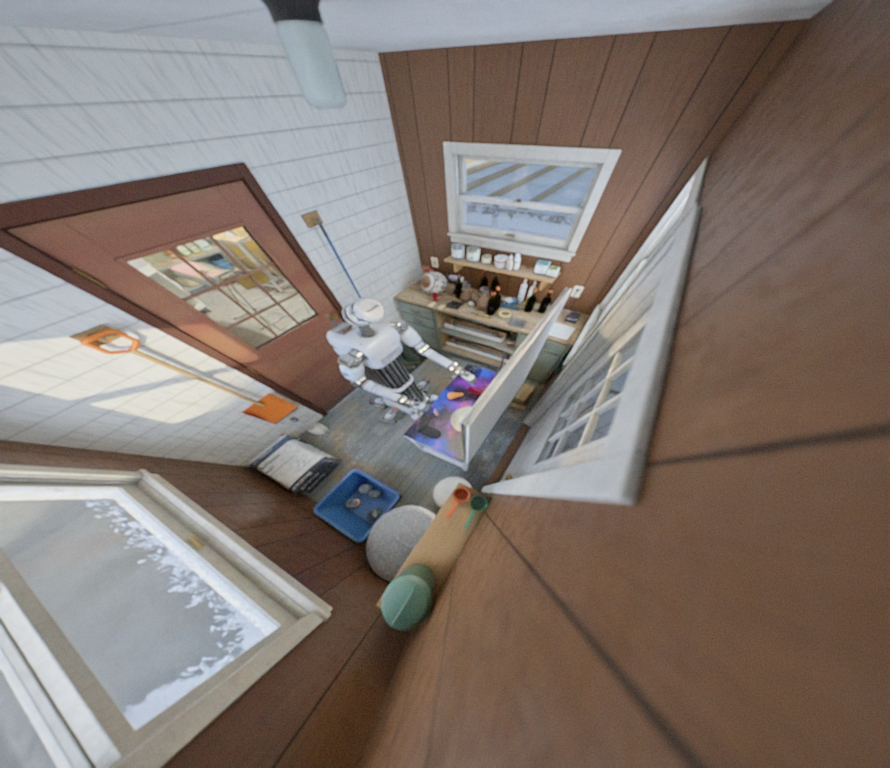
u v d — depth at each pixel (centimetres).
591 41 99.2
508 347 242.1
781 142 35.3
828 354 11.9
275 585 88.1
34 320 87.4
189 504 107.1
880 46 25.1
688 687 9.4
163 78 83.5
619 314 90.2
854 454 8.9
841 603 7.3
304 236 145.7
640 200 135.1
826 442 9.9
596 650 14.1
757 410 13.6
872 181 15.7
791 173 26.7
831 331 12.4
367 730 57.6
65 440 109.2
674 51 93.7
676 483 15.9
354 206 161.0
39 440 103.0
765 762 6.9
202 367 137.9
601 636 14.3
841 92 27.1
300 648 69.5
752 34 85.0
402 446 226.0
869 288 11.9
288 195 129.0
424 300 231.7
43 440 103.9
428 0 52.9
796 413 11.6
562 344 195.6
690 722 8.8
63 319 92.3
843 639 6.9
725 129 103.9
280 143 115.9
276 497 167.4
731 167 56.0
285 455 193.6
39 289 85.1
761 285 19.9
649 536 15.4
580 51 102.3
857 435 9.2
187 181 98.4
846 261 14.0
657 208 135.0
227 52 91.1
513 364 72.5
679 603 11.5
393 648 85.8
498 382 68.2
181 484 125.4
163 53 81.2
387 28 77.1
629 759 9.8
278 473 184.6
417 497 197.7
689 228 51.9
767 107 58.3
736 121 96.2
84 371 103.2
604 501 21.6
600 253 167.4
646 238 149.0
